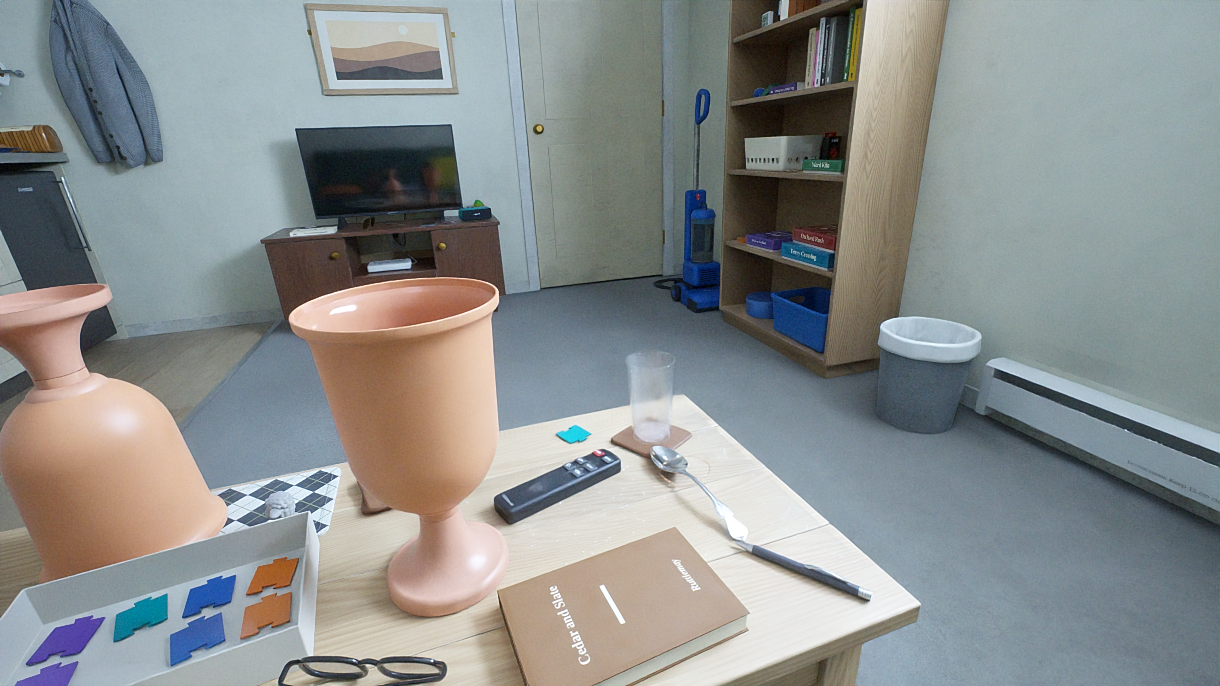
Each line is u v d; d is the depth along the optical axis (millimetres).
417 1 2679
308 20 2571
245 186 2713
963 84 1587
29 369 518
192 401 1990
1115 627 942
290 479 734
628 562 537
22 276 2160
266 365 2311
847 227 1744
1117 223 1273
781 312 2165
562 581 516
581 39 2963
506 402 1879
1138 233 1237
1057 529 1177
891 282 1878
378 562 581
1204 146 1111
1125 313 1284
